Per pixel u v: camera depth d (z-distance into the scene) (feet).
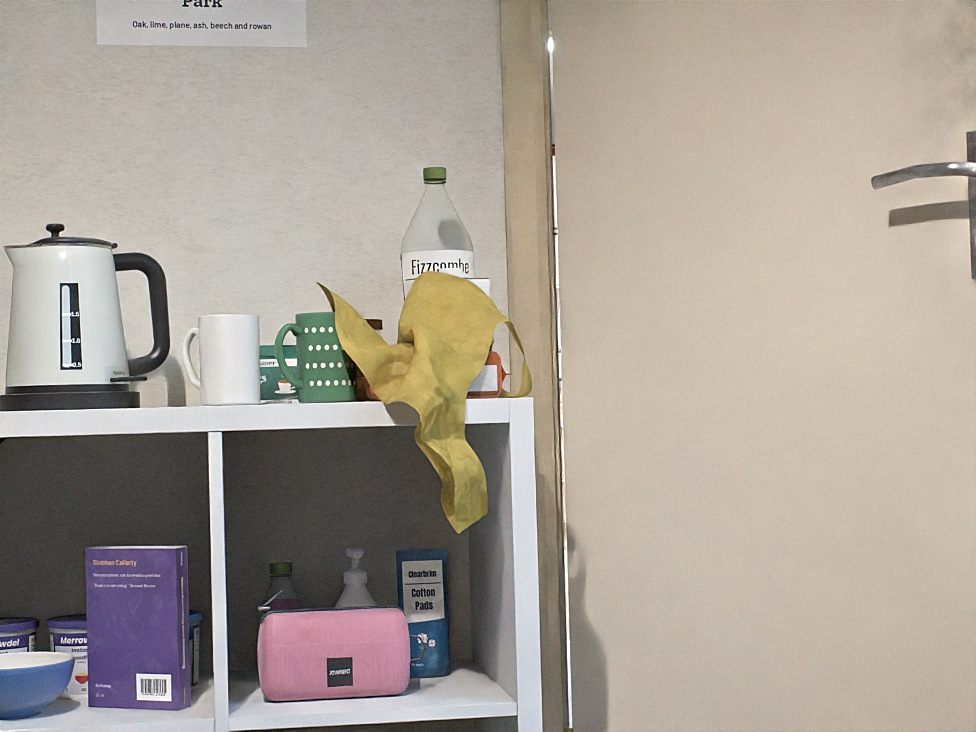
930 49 6.792
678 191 7.728
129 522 7.928
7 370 7.138
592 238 8.109
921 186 6.821
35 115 7.926
